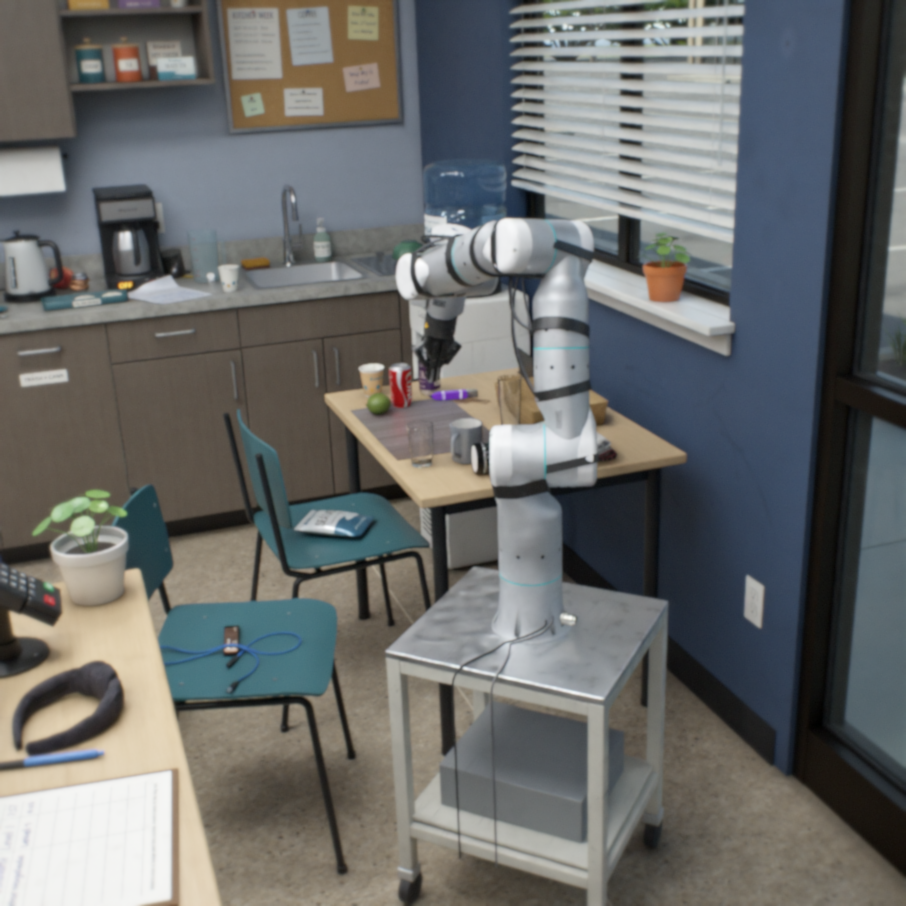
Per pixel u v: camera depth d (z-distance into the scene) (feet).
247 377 13.561
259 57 14.303
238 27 14.113
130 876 3.784
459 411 10.610
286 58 14.423
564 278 6.973
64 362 12.790
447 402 10.885
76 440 13.105
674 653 10.693
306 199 15.123
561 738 8.019
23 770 4.390
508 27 12.334
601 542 11.879
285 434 13.946
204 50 13.318
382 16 14.663
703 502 9.798
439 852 8.517
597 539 11.961
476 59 13.108
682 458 9.342
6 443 12.849
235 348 13.405
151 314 12.897
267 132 14.685
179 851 3.914
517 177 12.902
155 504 8.746
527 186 12.454
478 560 13.010
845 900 7.894
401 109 15.098
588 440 6.999
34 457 13.003
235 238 14.965
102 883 3.758
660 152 9.908
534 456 6.996
